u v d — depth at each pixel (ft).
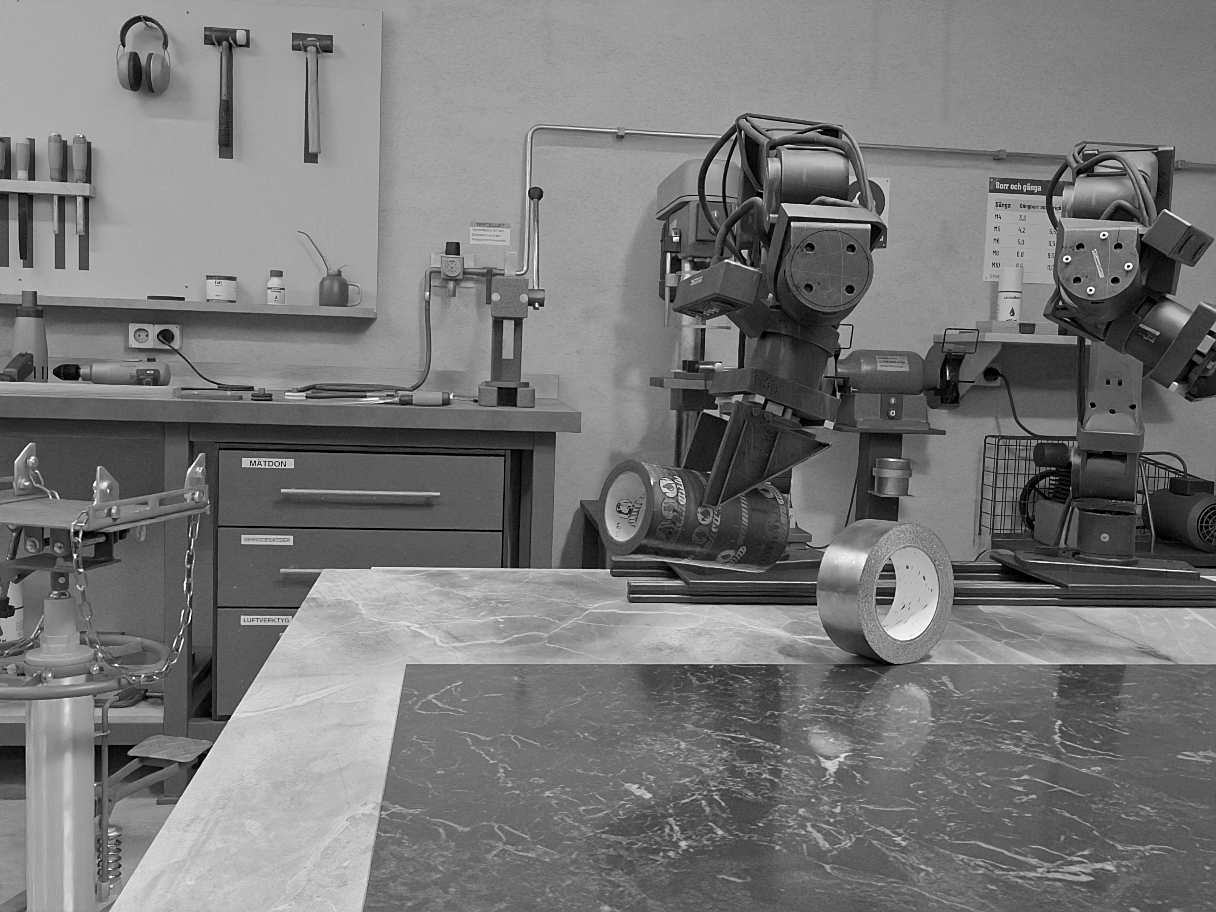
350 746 2.398
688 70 10.664
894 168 10.975
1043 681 3.054
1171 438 11.545
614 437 10.870
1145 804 2.206
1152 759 2.465
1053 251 11.221
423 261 10.523
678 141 10.708
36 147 9.954
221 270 10.223
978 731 2.614
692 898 1.757
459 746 2.395
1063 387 11.363
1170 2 11.162
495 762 2.309
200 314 10.329
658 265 10.783
